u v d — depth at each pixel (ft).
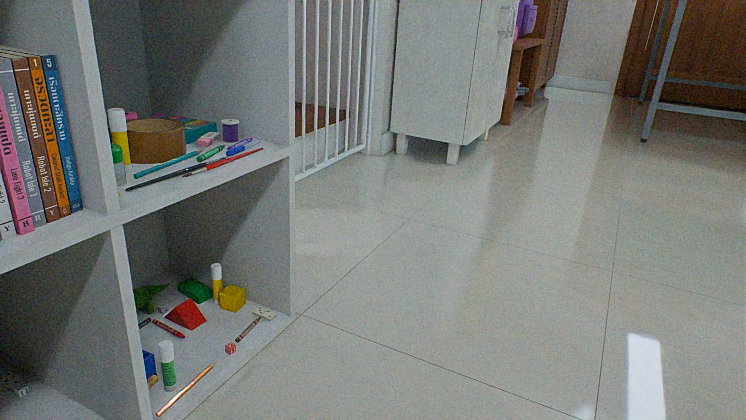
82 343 2.392
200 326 3.275
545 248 4.754
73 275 2.221
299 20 7.007
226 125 2.851
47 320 2.478
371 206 5.436
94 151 1.856
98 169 1.882
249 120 3.026
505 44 7.364
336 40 6.849
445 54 6.414
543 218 5.417
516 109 10.841
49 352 2.587
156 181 2.285
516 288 4.058
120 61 3.096
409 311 3.673
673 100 12.909
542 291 4.040
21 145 1.712
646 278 4.338
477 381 3.042
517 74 9.001
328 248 4.493
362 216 5.179
